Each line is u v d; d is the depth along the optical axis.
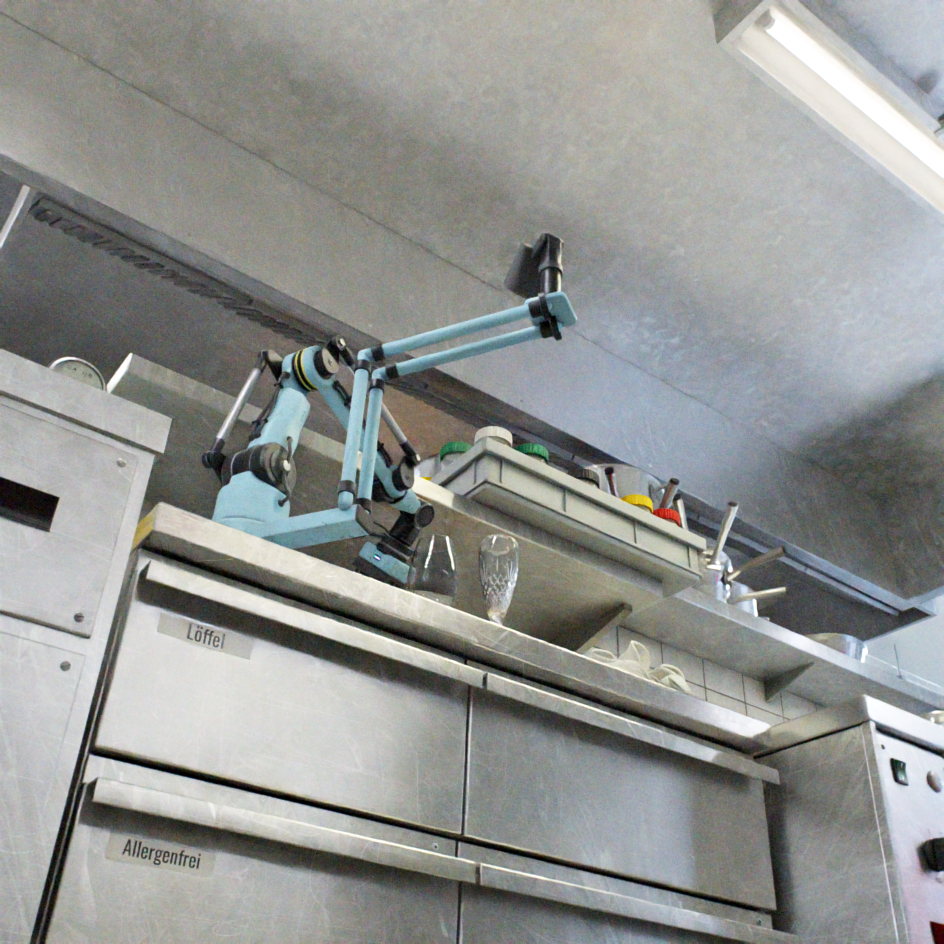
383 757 1.226
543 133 2.547
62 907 0.953
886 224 2.744
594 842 1.362
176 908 1.013
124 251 2.646
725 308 3.026
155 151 2.433
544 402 2.899
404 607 1.310
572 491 2.105
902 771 1.524
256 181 2.592
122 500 0.968
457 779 1.276
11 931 0.763
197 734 1.102
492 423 3.172
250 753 1.128
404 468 1.791
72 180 2.200
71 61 2.398
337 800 1.166
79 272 3.086
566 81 2.426
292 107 2.513
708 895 1.451
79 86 2.379
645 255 2.866
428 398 3.163
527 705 1.395
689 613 2.560
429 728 1.284
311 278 2.560
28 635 0.867
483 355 2.828
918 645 6.380
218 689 1.138
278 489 1.466
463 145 2.586
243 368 3.424
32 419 0.949
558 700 1.388
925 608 3.926
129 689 1.079
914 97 2.344
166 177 2.418
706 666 2.763
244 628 1.190
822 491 3.612
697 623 2.603
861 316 3.032
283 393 1.594
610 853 1.370
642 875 1.387
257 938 1.047
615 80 2.419
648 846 1.416
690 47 2.342
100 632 0.905
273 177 2.636
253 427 1.529
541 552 2.080
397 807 1.208
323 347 1.659
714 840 1.497
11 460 0.920
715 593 2.633
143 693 1.086
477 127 2.540
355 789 1.186
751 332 3.105
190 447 1.825
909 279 2.904
